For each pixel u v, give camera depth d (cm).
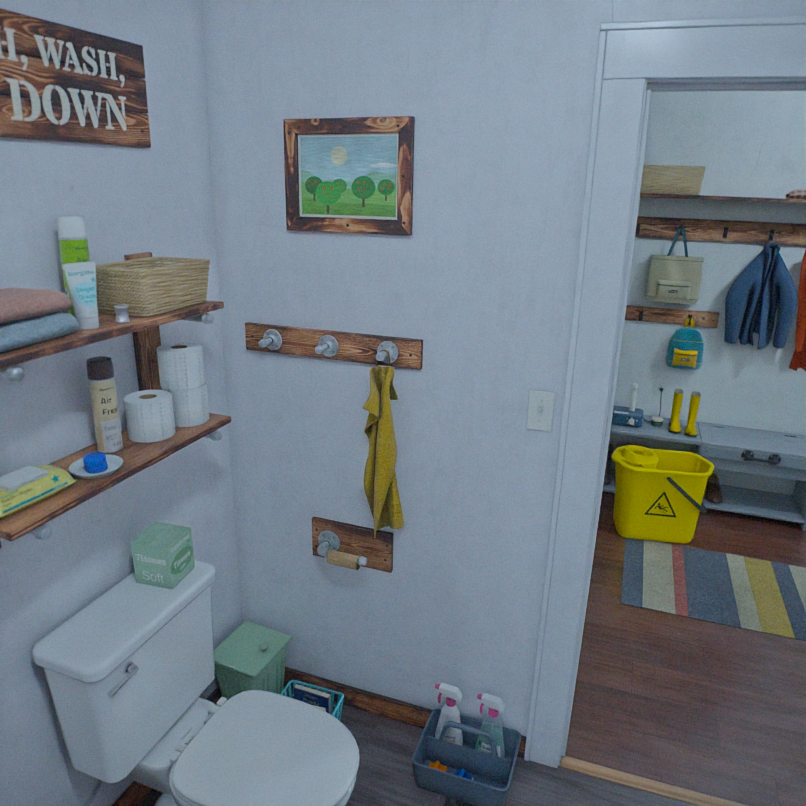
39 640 146.8
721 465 363.2
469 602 200.2
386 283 179.0
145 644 153.8
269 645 218.6
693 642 266.0
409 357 181.1
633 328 392.8
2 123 122.7
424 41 156.9
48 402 144.0
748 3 132.0
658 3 137.7
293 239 185.0
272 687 219.3
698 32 135.5
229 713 170.5
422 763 205.3
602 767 205.5
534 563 188.3
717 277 368.2
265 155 180.4
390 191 170.1
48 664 141.7
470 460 185.8
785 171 341.1
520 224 161.8
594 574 313.9
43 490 125.6
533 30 147.8
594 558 327.8
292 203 179.7
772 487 390.9
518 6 147.4
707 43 135.5
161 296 146.4
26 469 127.6
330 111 170.3
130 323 137.8
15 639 142.7
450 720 204.6
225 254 194.3
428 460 190.6
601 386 165.1
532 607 192.9
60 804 160.9
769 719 225.7
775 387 374.2
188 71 172.7
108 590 166.1
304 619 226.5
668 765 206.9
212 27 174.7
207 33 175.8
